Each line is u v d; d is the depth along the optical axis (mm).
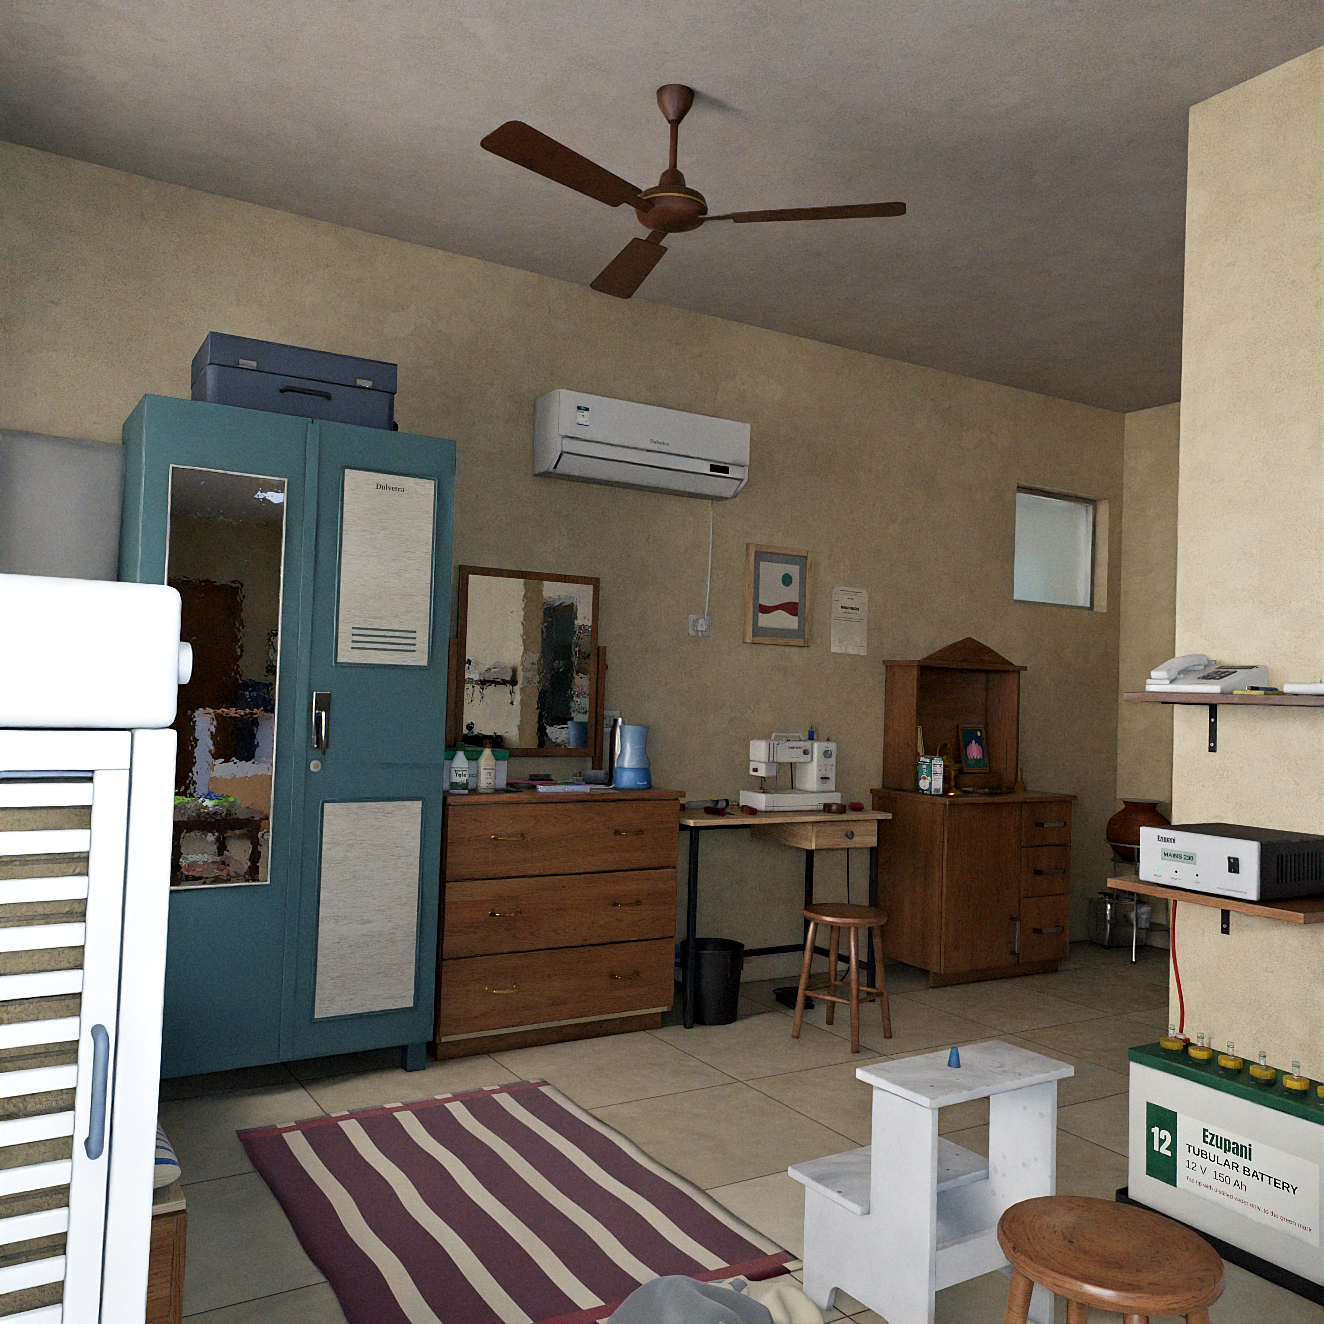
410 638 3571
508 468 4298
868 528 5222
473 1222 2601
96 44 2914
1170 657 5874
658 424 4389
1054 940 5161
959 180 3485
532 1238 2534
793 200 3657
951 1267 2102
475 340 4234
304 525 3405
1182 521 2988
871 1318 2266
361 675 3494
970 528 5561
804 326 4885
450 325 4184
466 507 4209
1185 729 2954
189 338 3721
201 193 3746
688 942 4160
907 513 5348
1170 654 5875
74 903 861
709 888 4753
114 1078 867
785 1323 2051
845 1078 3669
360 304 4012
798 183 3536
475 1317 2212
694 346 4737
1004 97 3007
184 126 3320
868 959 4614
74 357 3550
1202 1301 1620
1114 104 3029
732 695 4822
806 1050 3944
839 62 2865
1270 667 2774
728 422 4559
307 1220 2584
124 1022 862
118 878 860
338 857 3451
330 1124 3140
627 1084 3543
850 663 5160
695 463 4488
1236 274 2896
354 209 3845
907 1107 2126
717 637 4785
